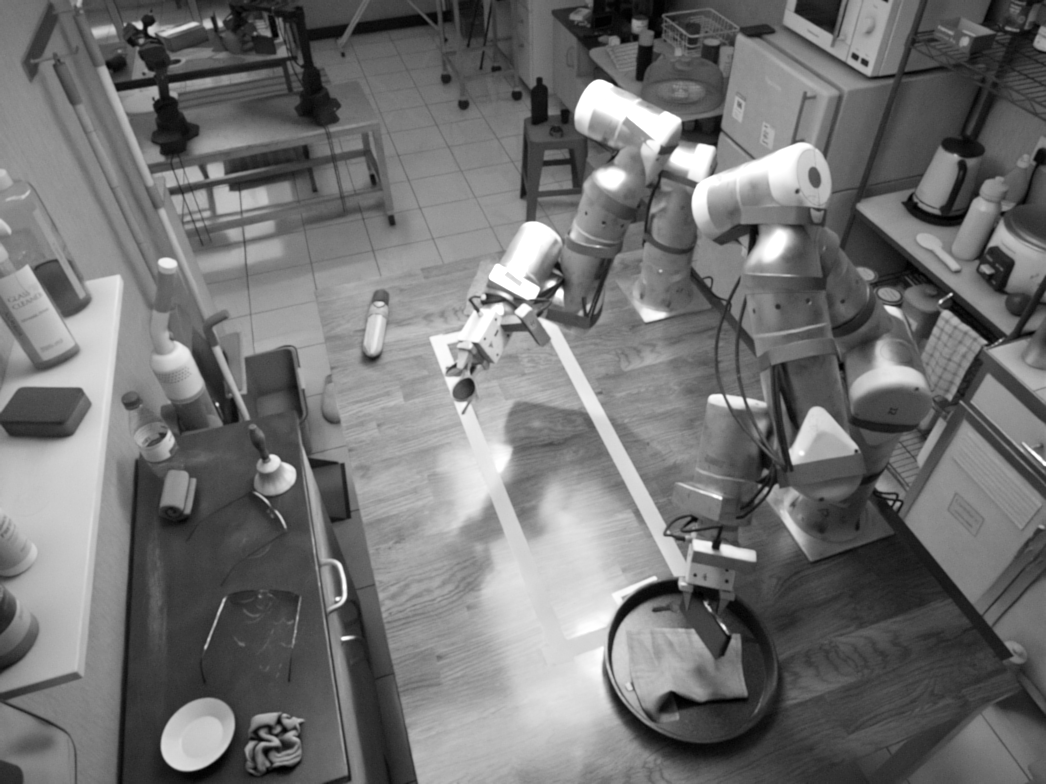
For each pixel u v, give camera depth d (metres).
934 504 2.108
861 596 1.331
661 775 1.126
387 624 1.312
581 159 3.453
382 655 2.124
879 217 2.215
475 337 1.353
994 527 1.909
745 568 1.044
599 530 1.444
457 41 4.327
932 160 2.136
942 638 1.270
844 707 1.192
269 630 1.234
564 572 1.380
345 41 5.345
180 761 1.072
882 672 1.231
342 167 4.146
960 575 2.072
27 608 0.794
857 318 1.140
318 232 3.684
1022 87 2.076
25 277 0.973
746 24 3.260
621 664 1.249
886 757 1.897
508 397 1.704
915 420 1.154
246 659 1.199
